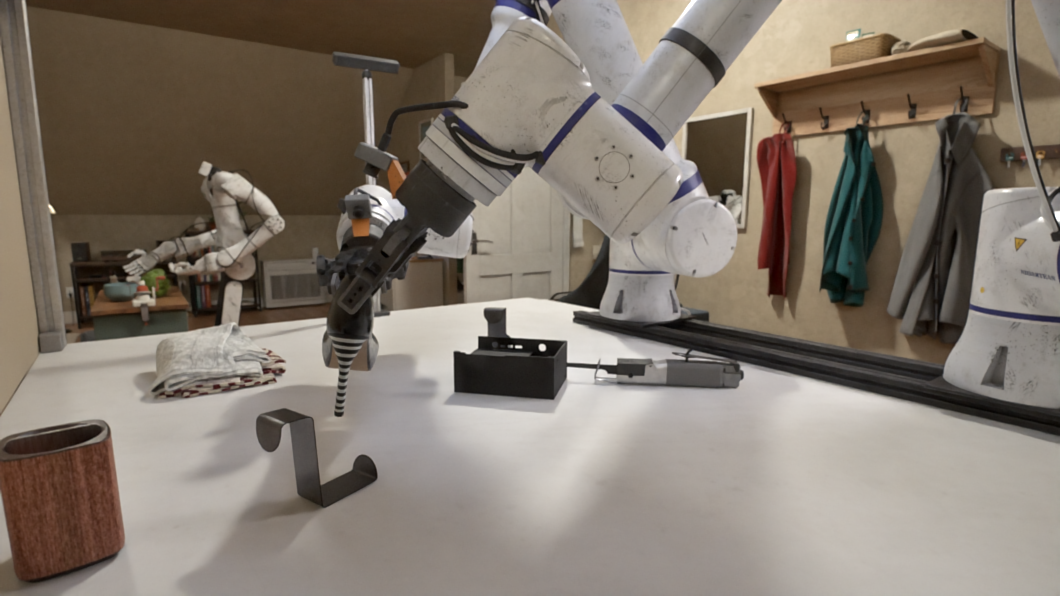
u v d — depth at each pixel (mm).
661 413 784
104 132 5275
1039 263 682
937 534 480
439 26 4678
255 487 561
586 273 5118
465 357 862
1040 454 644
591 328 1390
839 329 2585
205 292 6535
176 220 6512
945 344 2241
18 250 1007
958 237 2057
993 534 479
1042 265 678
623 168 524
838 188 2401
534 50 508
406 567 434
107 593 398
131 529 482
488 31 4802
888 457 638
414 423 741
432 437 694
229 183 2746
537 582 417
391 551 455
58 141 5170
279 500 536
